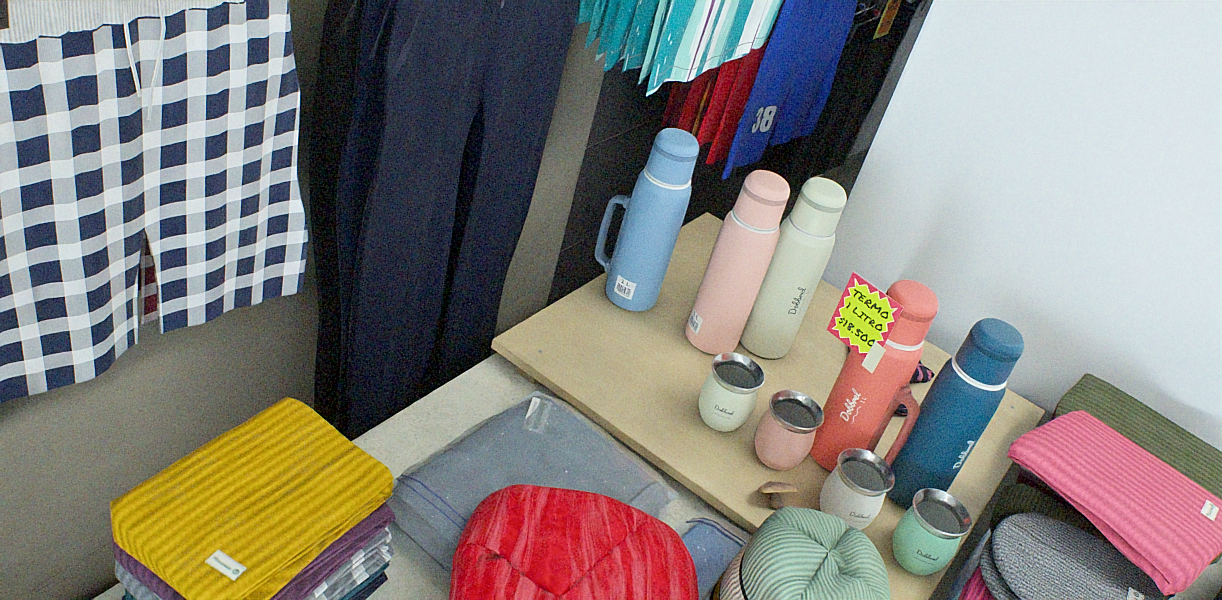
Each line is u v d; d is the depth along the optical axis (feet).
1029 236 6.035
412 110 4.631
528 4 4.877
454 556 4.069
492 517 4.109
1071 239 5.903
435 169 4.955
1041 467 4.593
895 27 9.807
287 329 6.029
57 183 3.283
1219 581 5.493
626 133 8.215
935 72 5.999
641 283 5.784
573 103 7.331
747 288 5.502
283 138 3.999
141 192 3.577
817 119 8.247
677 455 5.070
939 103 6.052
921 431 4.934
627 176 8.637
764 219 5.278
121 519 3.451
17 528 5.113
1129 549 4.404
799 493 5.064
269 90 3.805
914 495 4.756
